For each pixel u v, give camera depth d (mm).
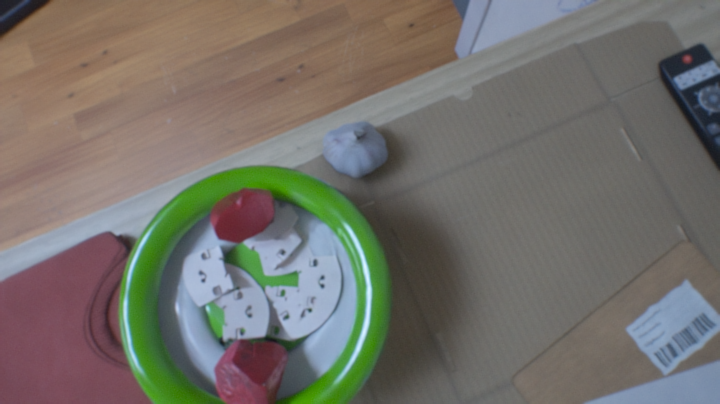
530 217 429
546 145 442
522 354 406
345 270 351
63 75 1314
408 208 435
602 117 445
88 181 1248
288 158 453
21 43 1339
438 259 425
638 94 448
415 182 440
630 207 427
